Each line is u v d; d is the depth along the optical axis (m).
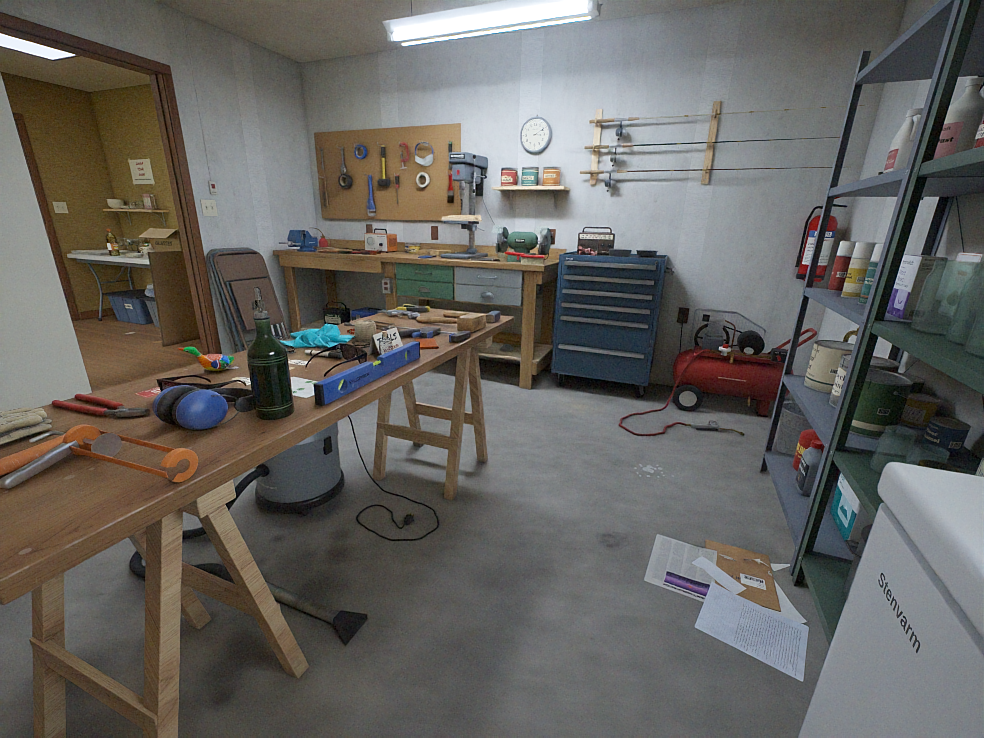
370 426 2.634
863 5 2.448
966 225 1.578
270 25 3.121
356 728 1.065
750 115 2.773
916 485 0.547
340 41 3.371
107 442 0.783
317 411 1.011
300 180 4.025
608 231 3.284
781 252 2.916
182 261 4.126
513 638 1.306
